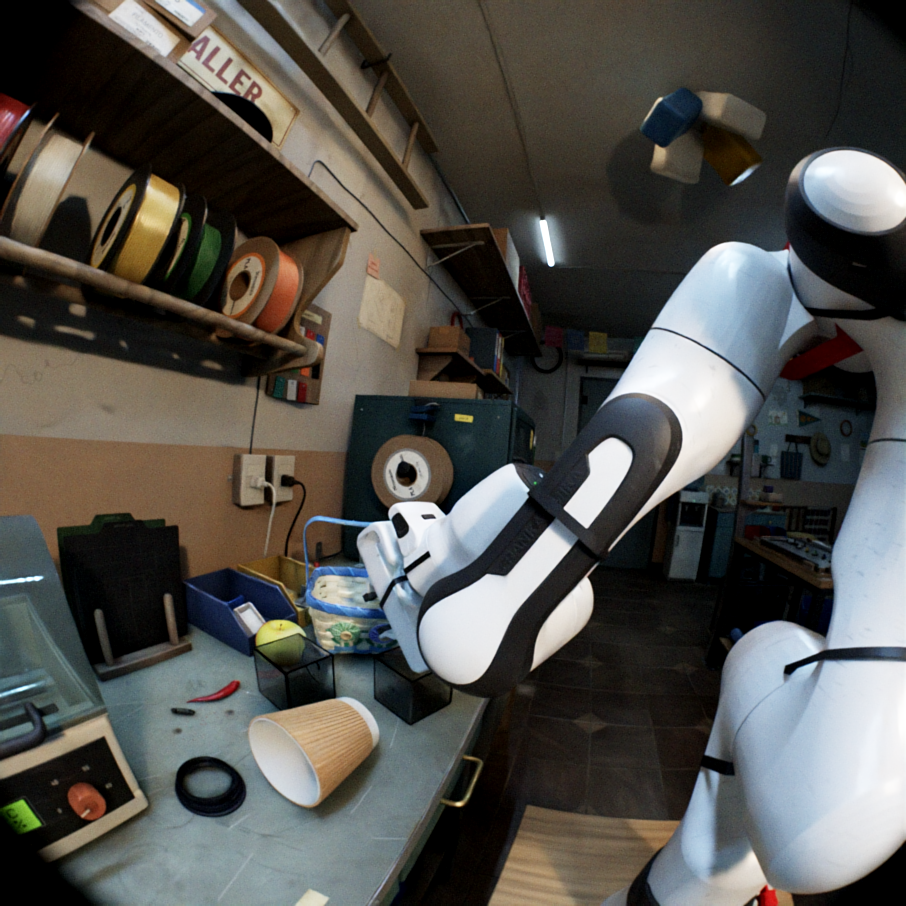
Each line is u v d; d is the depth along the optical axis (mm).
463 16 688
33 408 297
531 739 1218
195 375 610
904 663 75
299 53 528
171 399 561
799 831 57
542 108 1115
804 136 787
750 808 95
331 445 1081
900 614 90
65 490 357
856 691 89
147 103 239
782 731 116
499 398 3209
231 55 410
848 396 3085
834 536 3073
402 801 256
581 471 220
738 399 211
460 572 255
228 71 429
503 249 1768
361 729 297
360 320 1154
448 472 951
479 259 1681
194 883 88
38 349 293
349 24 627
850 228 107
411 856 242
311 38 588
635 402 216
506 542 235
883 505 123
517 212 1931
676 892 112
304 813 213
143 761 191
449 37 784
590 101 1030
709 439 213
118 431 456
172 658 389
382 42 794
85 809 74
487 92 1057
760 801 92
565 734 1245
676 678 1619
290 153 706
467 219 1978
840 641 115
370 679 480
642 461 202
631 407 215
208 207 538
